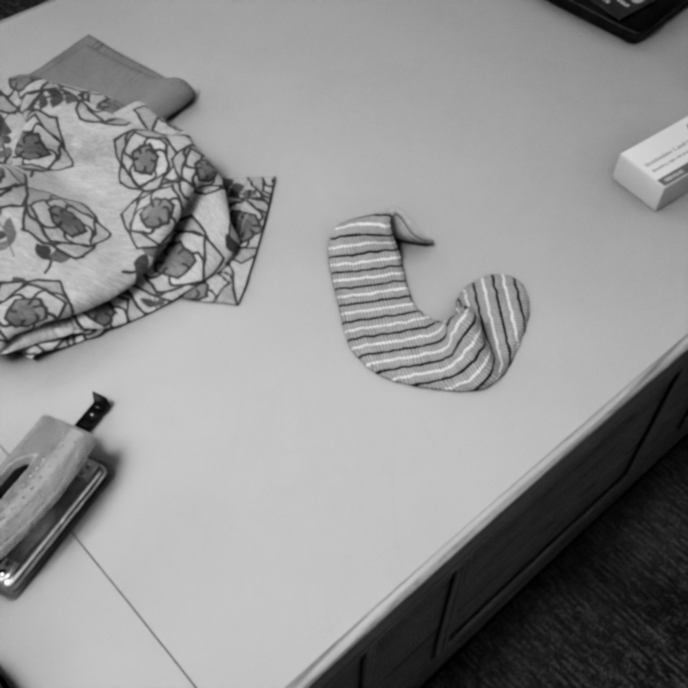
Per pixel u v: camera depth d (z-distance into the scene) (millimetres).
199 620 595
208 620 595
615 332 736
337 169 838
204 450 667
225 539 627
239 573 613
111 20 954
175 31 947
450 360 709
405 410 690
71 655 582
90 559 618
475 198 820
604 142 864
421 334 727
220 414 684
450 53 936
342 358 716
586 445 699
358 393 698
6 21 947
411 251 782
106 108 817
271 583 610
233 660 581
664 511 1719
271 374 706
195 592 606
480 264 775
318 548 625
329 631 592
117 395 692
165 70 912
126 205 759
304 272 766
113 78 885
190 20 958
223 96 892
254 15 965
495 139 865
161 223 735
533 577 1528
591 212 812
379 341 721
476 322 695
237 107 883
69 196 760
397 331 728
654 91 907
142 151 752
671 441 1630
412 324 732
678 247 790
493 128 873
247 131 864
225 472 657
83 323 707
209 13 965
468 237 793
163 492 647
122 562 617
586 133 871
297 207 809
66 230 723
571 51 941
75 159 775
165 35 943
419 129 871
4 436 671
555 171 841
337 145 856
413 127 872
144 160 754
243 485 651
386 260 770
